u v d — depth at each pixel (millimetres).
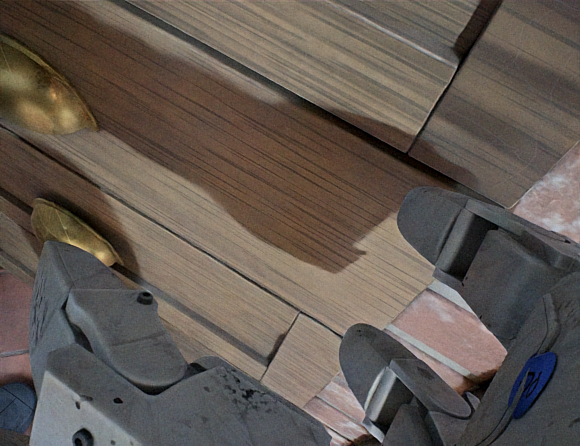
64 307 84
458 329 287
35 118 283
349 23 166
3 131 379
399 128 186
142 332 78
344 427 514
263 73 201
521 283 111
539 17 134
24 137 366
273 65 195
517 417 67
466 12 152
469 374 323
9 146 394
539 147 162
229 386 73
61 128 289
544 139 159
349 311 303
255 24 185
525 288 111
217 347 488
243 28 190
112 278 95
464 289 132
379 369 165
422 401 149
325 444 68
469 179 186
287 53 187
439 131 177
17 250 659
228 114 229
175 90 237
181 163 280
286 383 458
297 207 253
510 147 168
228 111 228
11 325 797
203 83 223
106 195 364
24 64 276
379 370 165
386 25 162
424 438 134
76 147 333
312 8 169
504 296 114
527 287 111
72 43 252
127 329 77
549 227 204
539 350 72
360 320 303
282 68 194
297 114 207
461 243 148
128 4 218
